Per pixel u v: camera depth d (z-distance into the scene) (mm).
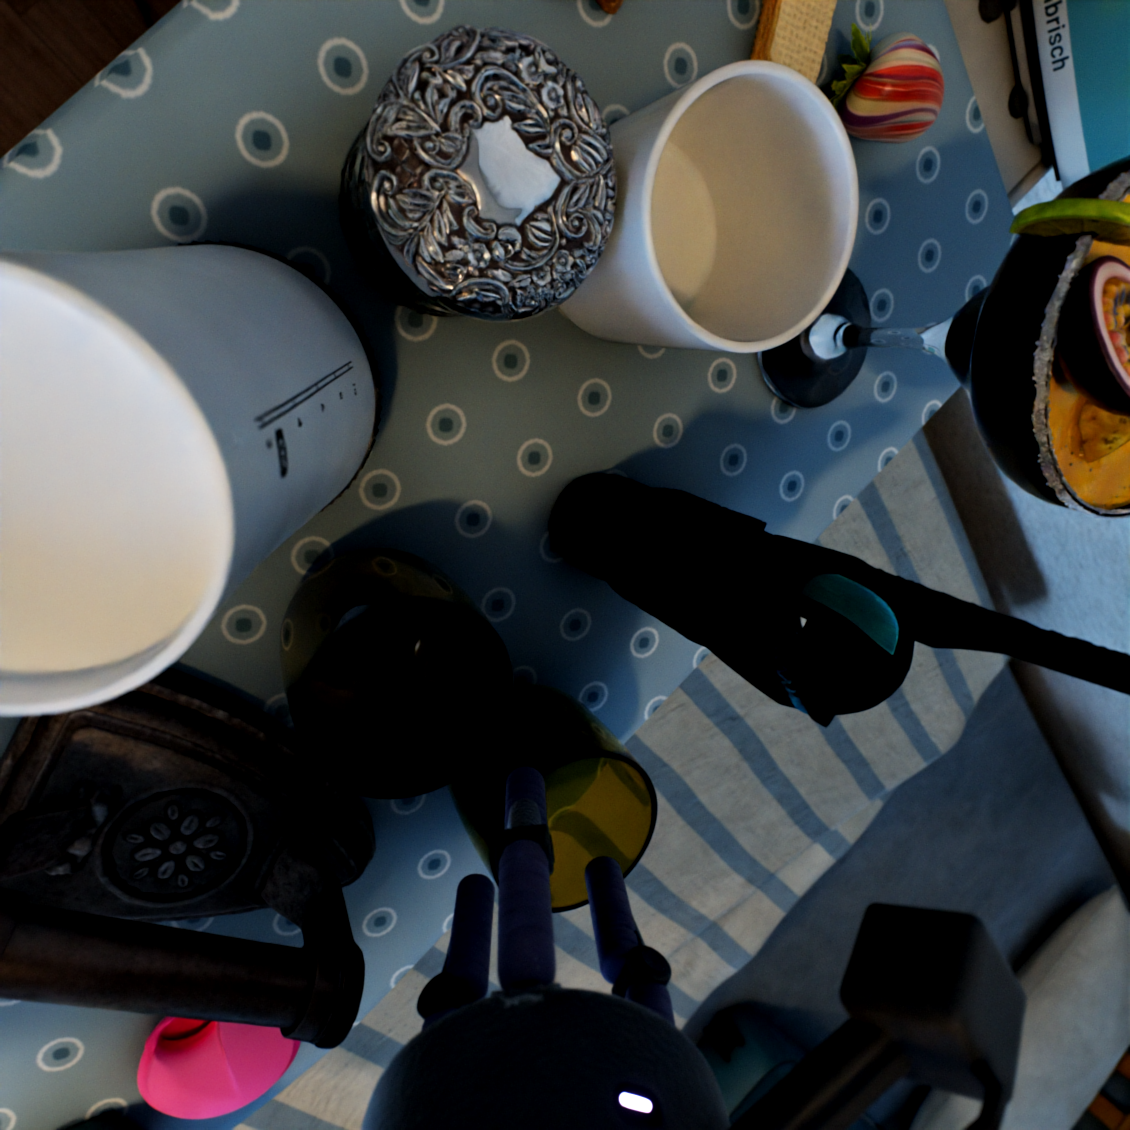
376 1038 834
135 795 275
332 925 277
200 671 307
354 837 329
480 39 209
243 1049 344
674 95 235
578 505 338
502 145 217
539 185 224
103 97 242
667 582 276
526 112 218
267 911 352
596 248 239
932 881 1407
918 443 913
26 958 204
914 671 1040
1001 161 431
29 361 116
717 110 273
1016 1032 137
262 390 147
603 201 235
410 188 211
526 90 215
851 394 407
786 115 260
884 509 922
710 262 339
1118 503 266
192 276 161
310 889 297
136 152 248
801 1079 139
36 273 104
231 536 121
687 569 264
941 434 1054
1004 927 1588
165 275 149
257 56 254
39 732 264
